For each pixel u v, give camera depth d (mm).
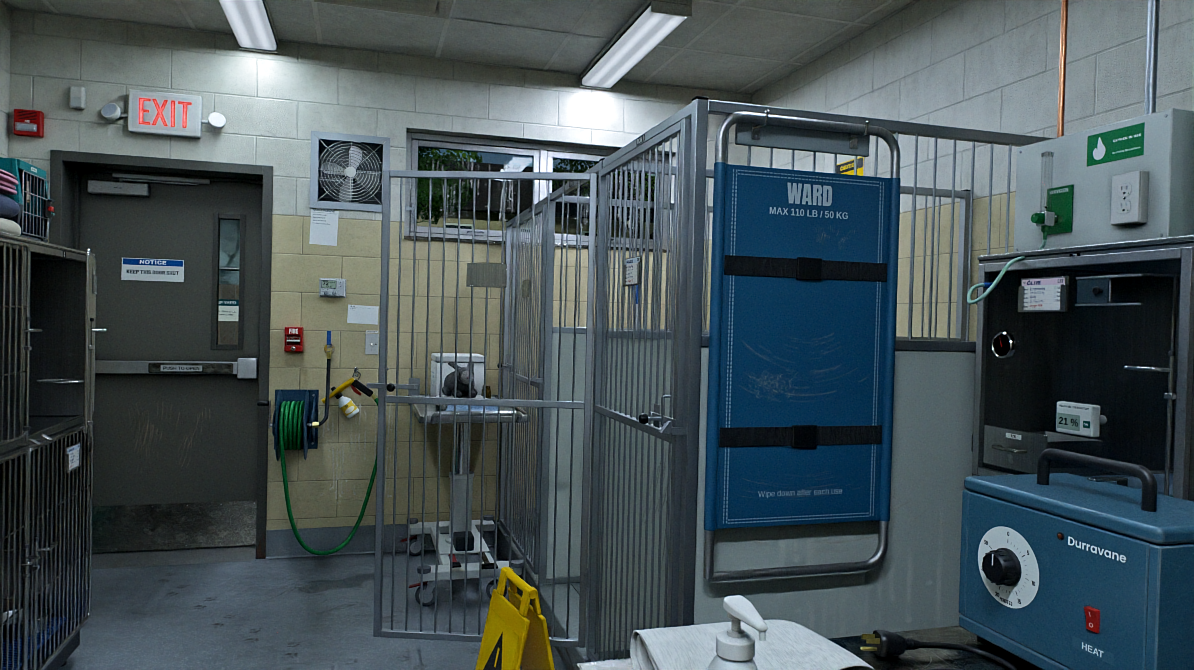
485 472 4575
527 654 2286
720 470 1949
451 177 2795
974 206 3153
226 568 4064
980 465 2142
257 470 4222
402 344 4428
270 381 4241
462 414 3469
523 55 4359
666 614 2075
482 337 4552
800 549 2072
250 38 3982
